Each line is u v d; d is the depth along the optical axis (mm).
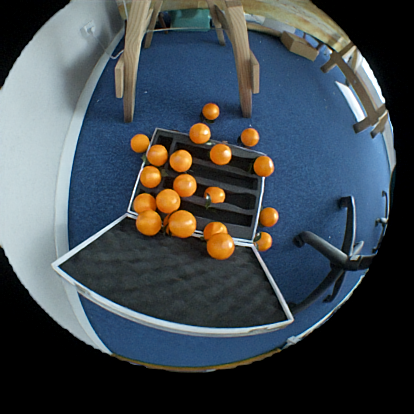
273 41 876
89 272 177
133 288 183
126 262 240
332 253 316
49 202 390
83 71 547
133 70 352
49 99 367
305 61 819
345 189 510
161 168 476
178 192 417
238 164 534
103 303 130
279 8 468
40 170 357
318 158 557
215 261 320
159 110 613
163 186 479
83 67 537
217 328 129
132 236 340
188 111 611
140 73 692
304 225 472
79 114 572
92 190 510
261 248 403
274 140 577
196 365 222
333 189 512
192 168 529
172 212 382
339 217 470
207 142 473
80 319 269
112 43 745
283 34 822
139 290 179
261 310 162
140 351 270
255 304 180
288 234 465
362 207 472
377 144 624
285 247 451
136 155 552
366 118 494
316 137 590
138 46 290
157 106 620
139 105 623
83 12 312
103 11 480
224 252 297
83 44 468
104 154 554
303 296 368
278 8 471
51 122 403
